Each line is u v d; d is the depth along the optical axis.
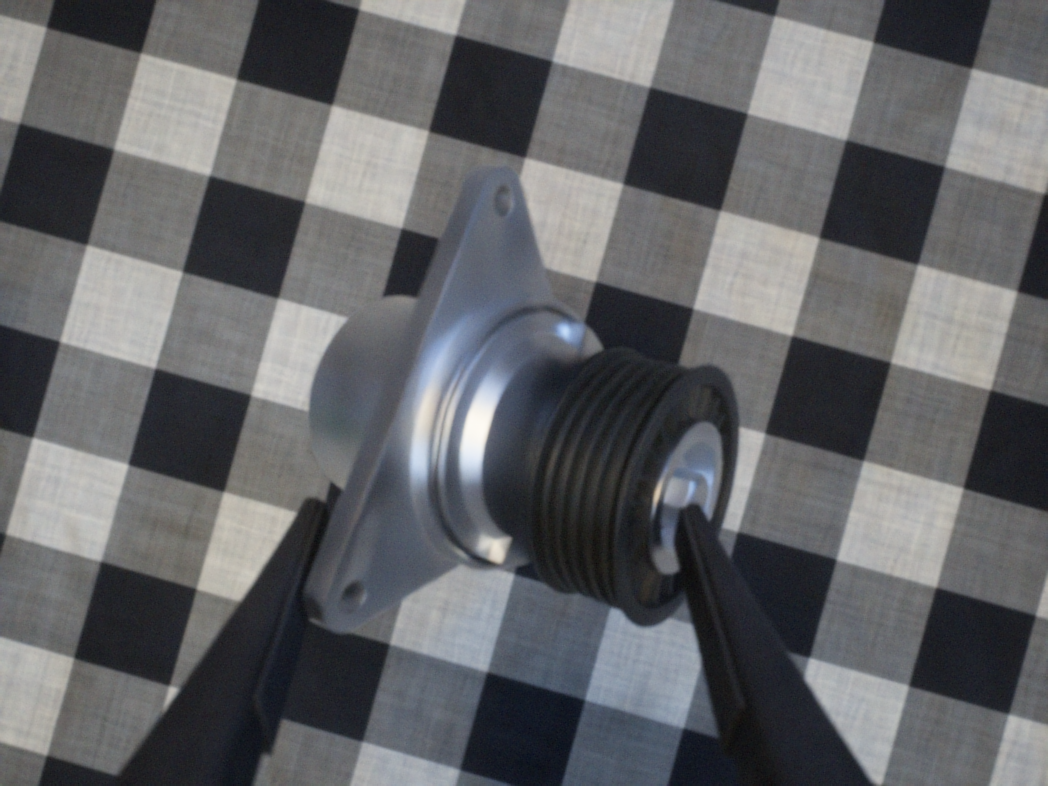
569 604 0.290
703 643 0.140
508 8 0.293
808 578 0.289
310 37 0.294
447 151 0.293
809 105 0.291
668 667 0.289
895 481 0.289
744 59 0.291
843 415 0.289
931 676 0.288
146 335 0.294
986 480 0.288
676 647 0.289
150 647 0.293
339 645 0.292
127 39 0.296
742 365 0.290
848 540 0.289
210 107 0.295
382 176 0.293
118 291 0.295
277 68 0.294
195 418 0.294
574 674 0.290
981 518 0.288
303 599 0.142
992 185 0.289
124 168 0.295
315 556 0.150
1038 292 0.288
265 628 0.128
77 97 0.296
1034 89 0.289
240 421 0.293
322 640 0.292
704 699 0.289
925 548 0.288
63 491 0.294
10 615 0.294
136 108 0.295
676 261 0.291
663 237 0.291
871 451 0.289
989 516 0.288
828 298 0.290
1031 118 0.289
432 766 0.291
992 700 0.287
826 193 0.290
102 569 0.294
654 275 0.291
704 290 0.291
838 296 0.290
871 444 0.289
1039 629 0.287
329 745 0.291
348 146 0.294
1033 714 0.287
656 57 0.292
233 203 0.294
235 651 0.124
